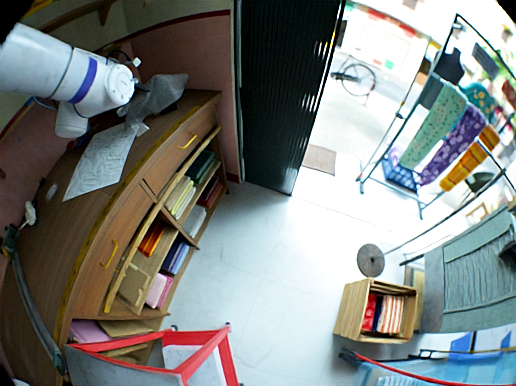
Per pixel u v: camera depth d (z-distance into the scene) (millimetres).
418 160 957
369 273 1127
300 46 521
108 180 404
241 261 1156
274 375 766
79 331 304
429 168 949
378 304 884
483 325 213
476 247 453
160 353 758
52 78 70
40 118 264
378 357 790
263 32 503
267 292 1060
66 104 178
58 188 374
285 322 962
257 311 992
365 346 851
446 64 462
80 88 139
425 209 1499
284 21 440
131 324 654
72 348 147
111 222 366
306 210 1392
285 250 1215
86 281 306
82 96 157
